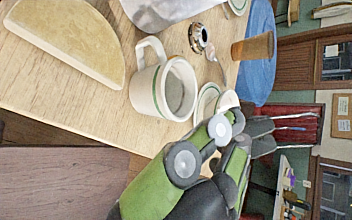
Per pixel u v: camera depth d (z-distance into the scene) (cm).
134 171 116.4
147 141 31.3
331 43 282.6
